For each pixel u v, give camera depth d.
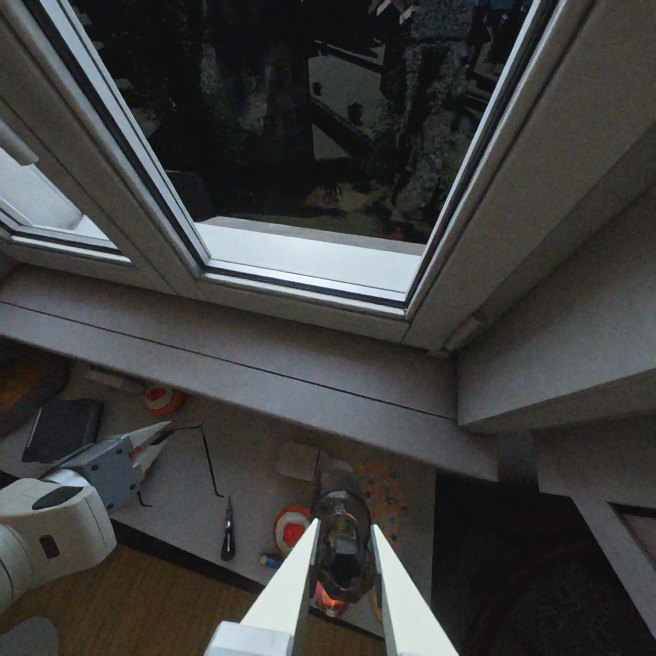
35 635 0.472
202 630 0.481
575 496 0.245
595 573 0.541
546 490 0.278
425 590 0.394
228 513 0.452
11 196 0.551
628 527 0.201
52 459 0.495
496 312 0.298
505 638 0.696
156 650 0.472
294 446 0.466
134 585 0.520
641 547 0.190
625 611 0.507
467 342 0.369
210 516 0.459
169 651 0.470
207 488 0.482
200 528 0.451
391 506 0.449
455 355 0.411
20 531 0.193
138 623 0.492
